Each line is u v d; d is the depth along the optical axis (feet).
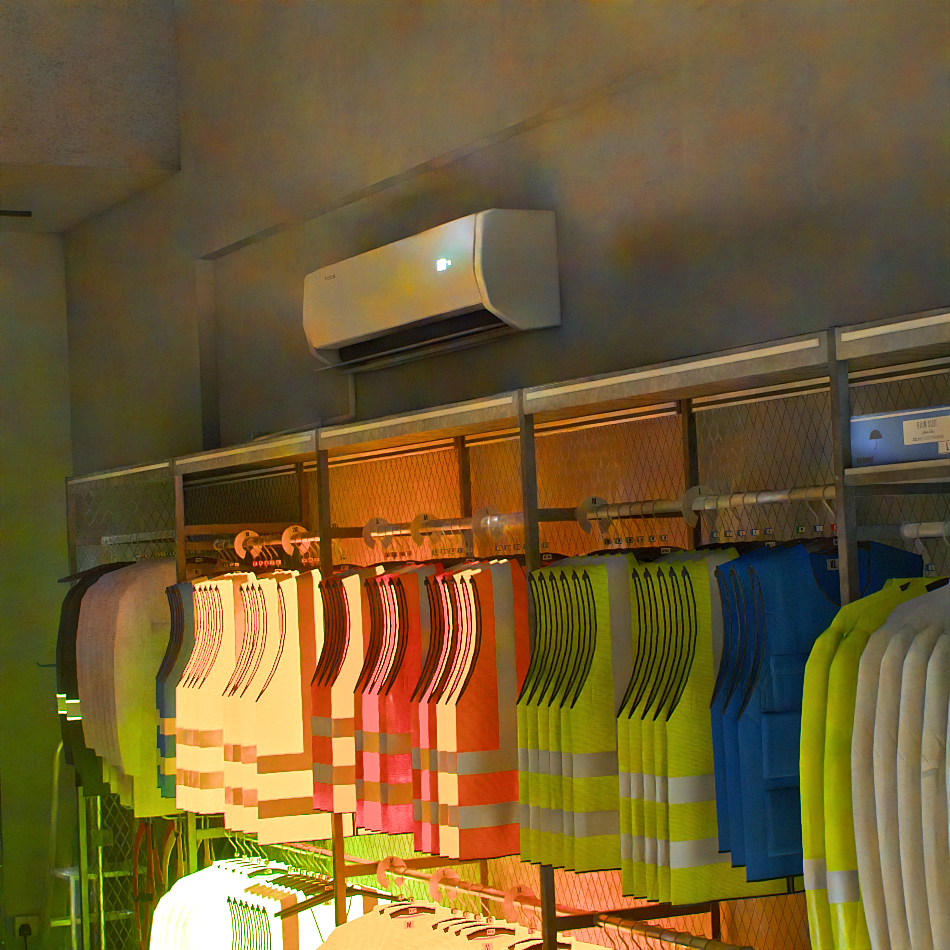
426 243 19.944
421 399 21.848
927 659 11.635
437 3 20.847
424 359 21.771
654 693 14.210
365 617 18.786
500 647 16.627
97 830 26.404
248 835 22.459
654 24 17.451
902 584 12.783
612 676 15.091
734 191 16.501
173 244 27.503
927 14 14.477
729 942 16.755
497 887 20.107
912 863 11.545
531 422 16.256
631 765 14.246
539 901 17.047
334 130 23.037
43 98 26.486
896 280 14.814
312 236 24.195
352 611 18.754
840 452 12.828
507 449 19.773
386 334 21.356
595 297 18.802
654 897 14.056
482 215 19.026
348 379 23.411
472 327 19.950
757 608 13.370
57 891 30.998
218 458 21.853
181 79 27.129
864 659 11.950
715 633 14.001
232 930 21.850
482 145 20.413
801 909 15.919
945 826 11.398
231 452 21.499
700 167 16.904
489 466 19.878
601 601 15.096
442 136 20.807
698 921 17.132
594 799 15.002
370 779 18.017
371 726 17.908
